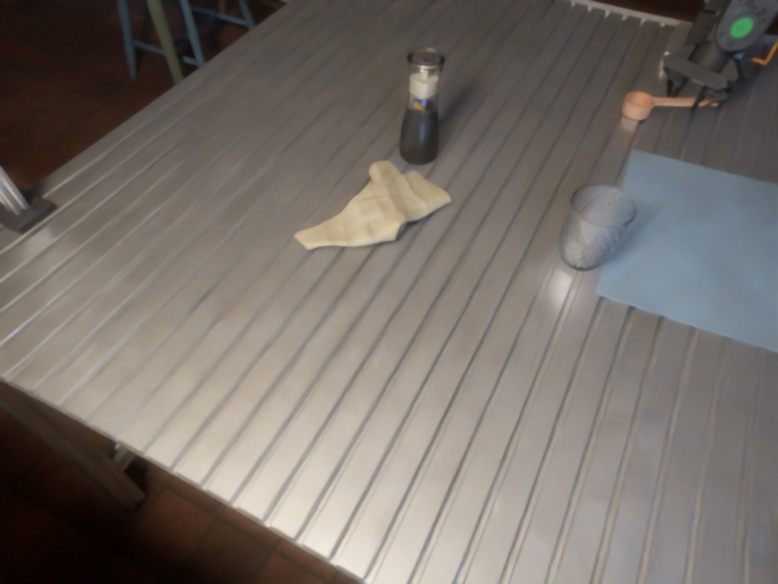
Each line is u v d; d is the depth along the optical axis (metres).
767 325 0.732
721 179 0.905
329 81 1.048
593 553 0.556
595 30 1.212
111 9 2.782
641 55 1.132
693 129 0.988
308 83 1.031
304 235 0.794
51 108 2.295
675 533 0.572
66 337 0.683
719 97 0.957
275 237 0.796
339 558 0.544
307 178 0.874
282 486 0.584
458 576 0.550
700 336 0.720
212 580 1.277
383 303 0.732
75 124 2.243
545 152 0.936
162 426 0.621
